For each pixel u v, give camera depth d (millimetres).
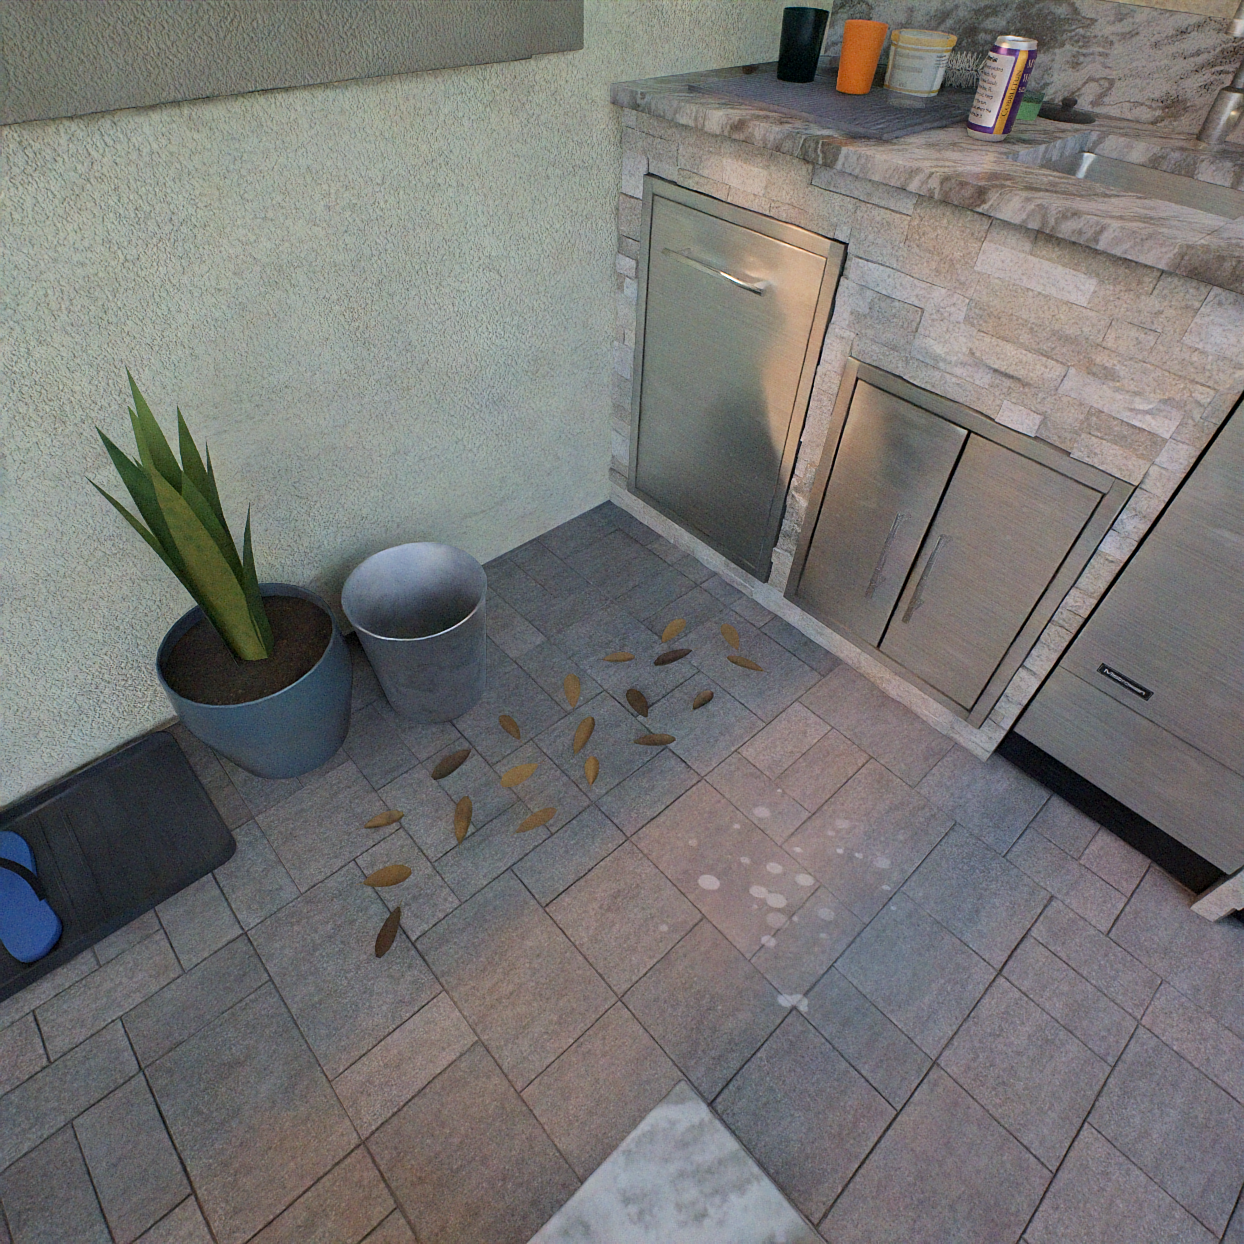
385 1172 947
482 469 1598
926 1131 999
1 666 1138
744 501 1574
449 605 1486
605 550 1823
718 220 1286
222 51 870
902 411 1195
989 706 1344
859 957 1161
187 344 1066
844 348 1226
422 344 1328
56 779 1312
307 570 1434
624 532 1875
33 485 1031
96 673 1253
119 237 940
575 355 1596
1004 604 1222
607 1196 210
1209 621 993
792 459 1418
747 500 1566
